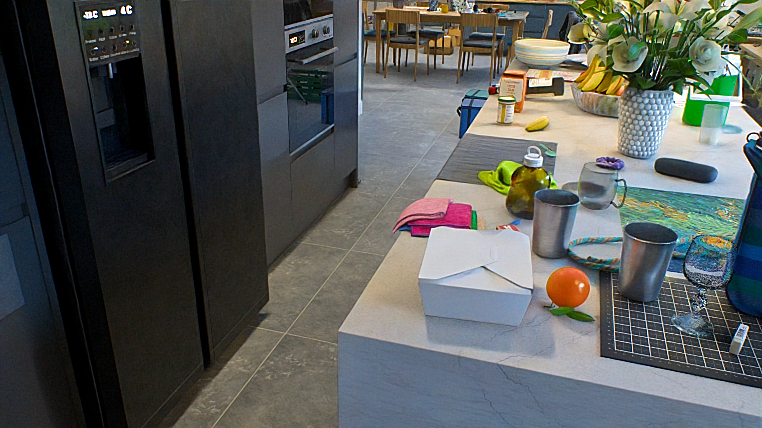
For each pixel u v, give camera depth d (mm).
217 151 2055
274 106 2727
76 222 1534
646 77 1696
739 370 894
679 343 953
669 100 1717
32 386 1601
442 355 930
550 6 8501
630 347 942
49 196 1528
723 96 2061
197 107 1906
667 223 1377
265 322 2599
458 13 7331
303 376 2279
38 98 1433
